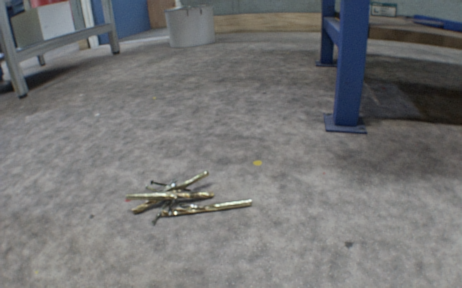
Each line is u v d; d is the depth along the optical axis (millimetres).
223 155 503
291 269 285
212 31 1674
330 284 261
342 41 464
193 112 694
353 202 365
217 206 373
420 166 417
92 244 332
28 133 697
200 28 1586
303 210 363
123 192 428
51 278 280
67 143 607
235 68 1055
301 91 772
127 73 1181
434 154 443
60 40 1265
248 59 1183
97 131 649
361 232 317
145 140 581
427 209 331
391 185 386
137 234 347
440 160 425
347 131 536
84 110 803
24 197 428
